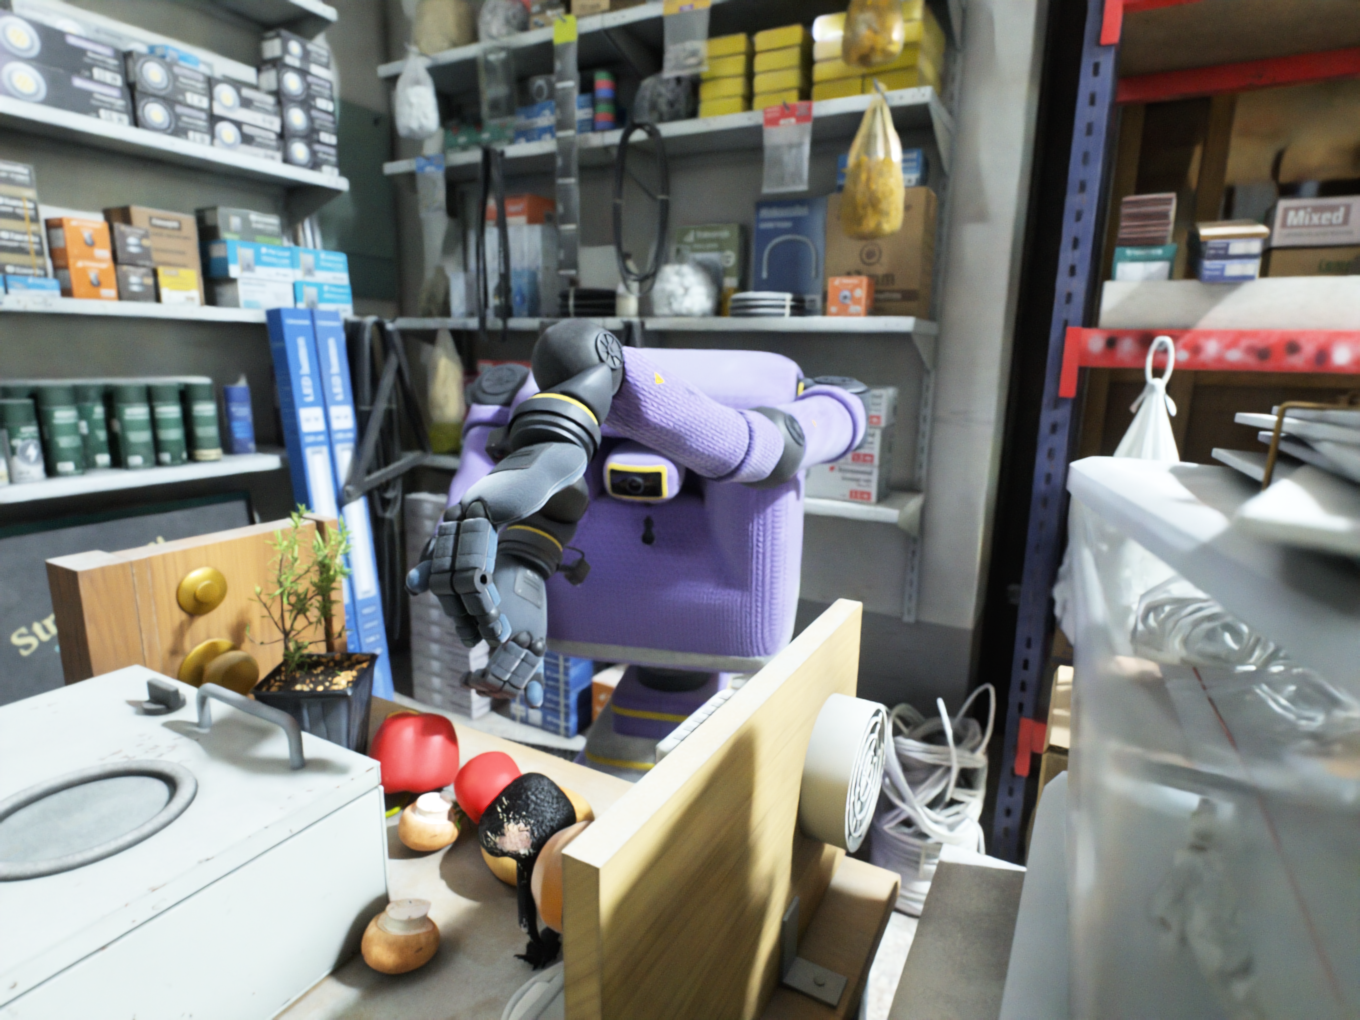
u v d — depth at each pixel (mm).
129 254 1725
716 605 1057
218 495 2130
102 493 1970
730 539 1028
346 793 490
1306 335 1253
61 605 668
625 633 1105
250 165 1923
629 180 2202
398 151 2615
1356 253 1517
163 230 1861
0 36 1496
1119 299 1390
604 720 1294
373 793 508
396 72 2169
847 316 1681
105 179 1898
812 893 544
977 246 1787
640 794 320
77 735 538
